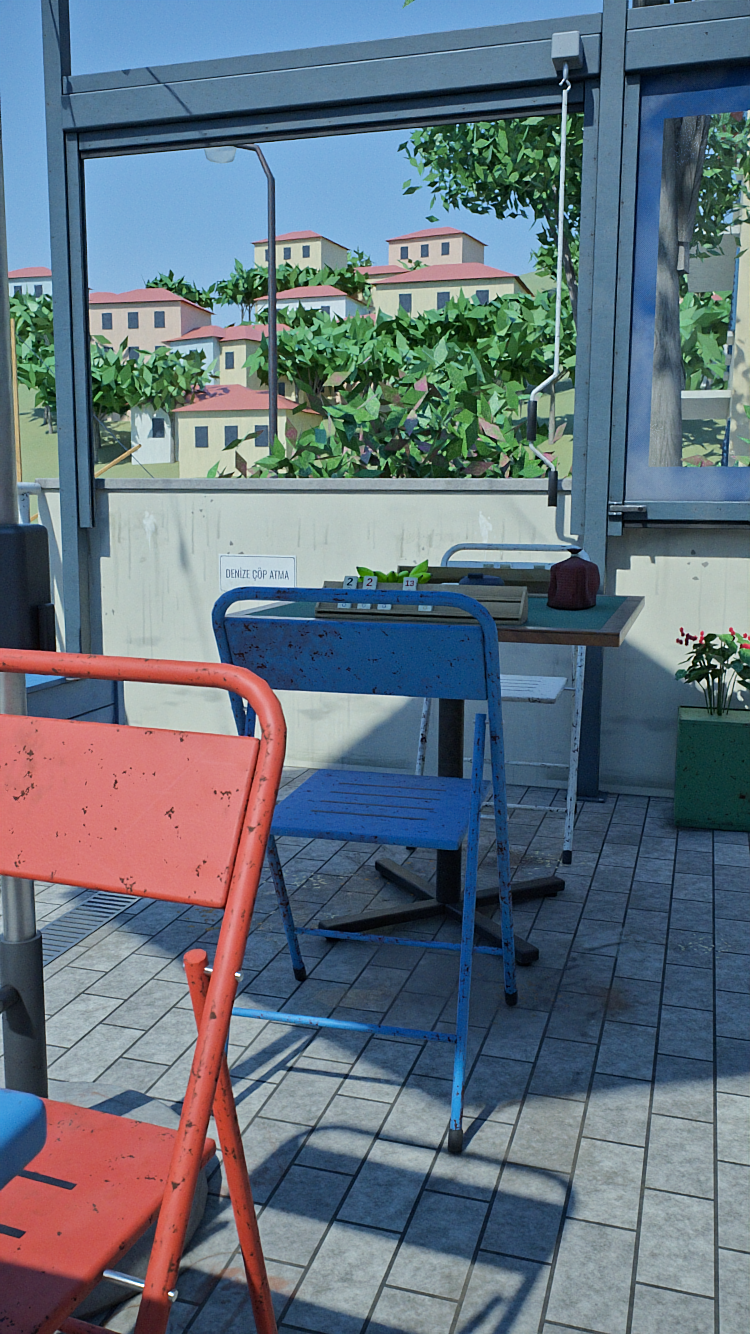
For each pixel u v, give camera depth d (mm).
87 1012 2089
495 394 5316
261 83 3551
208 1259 1416
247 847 825
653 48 3199
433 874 2864
